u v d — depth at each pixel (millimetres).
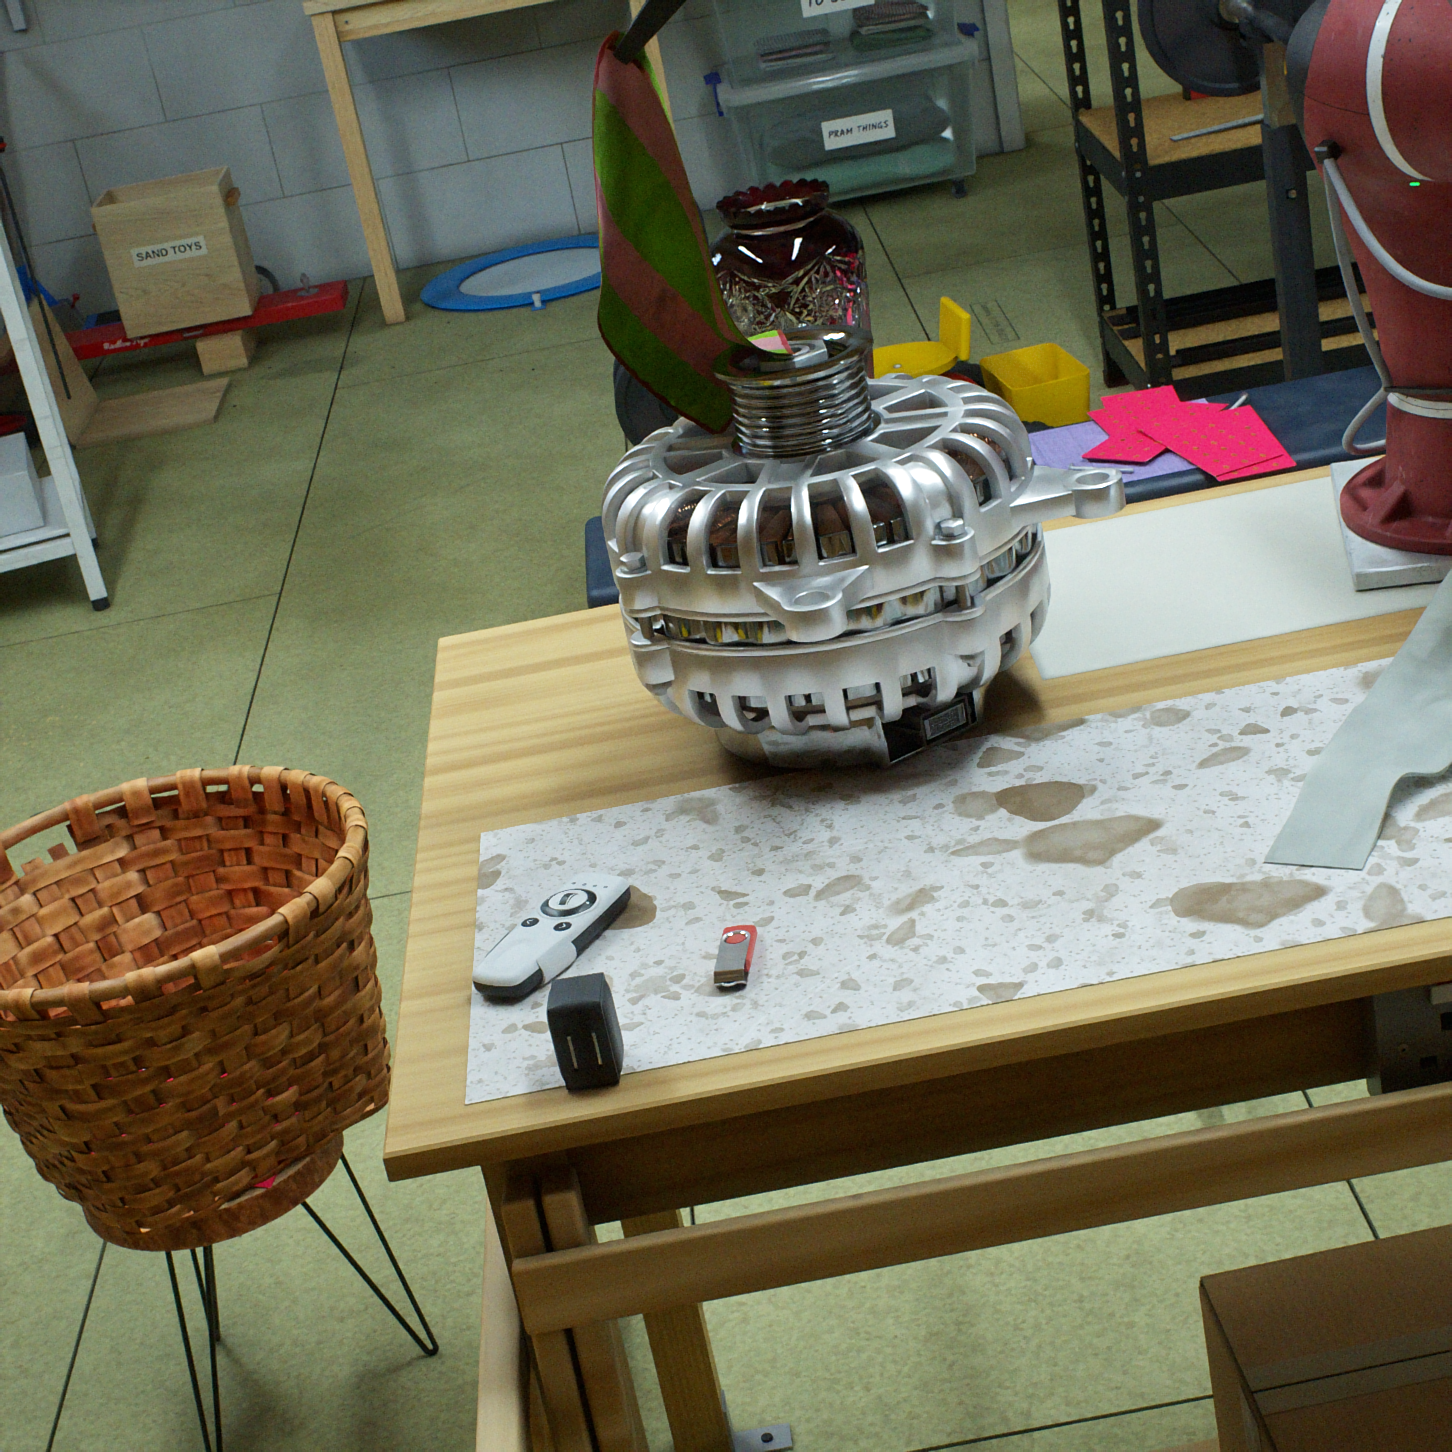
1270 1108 2488
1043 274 5257
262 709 3883
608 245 1586
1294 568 1768
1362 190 1641
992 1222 1319
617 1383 1353
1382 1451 1742
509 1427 1317
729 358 1590
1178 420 2928
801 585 1487
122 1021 1992
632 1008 1389
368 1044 2196
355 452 4999
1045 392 4000
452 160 6218
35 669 4219
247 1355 2426
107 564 4647
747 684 1537
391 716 3768
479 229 6288
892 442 1577
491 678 1850
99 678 4128
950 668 1536
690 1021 1366
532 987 1419
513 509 4518
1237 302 4372
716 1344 2314
